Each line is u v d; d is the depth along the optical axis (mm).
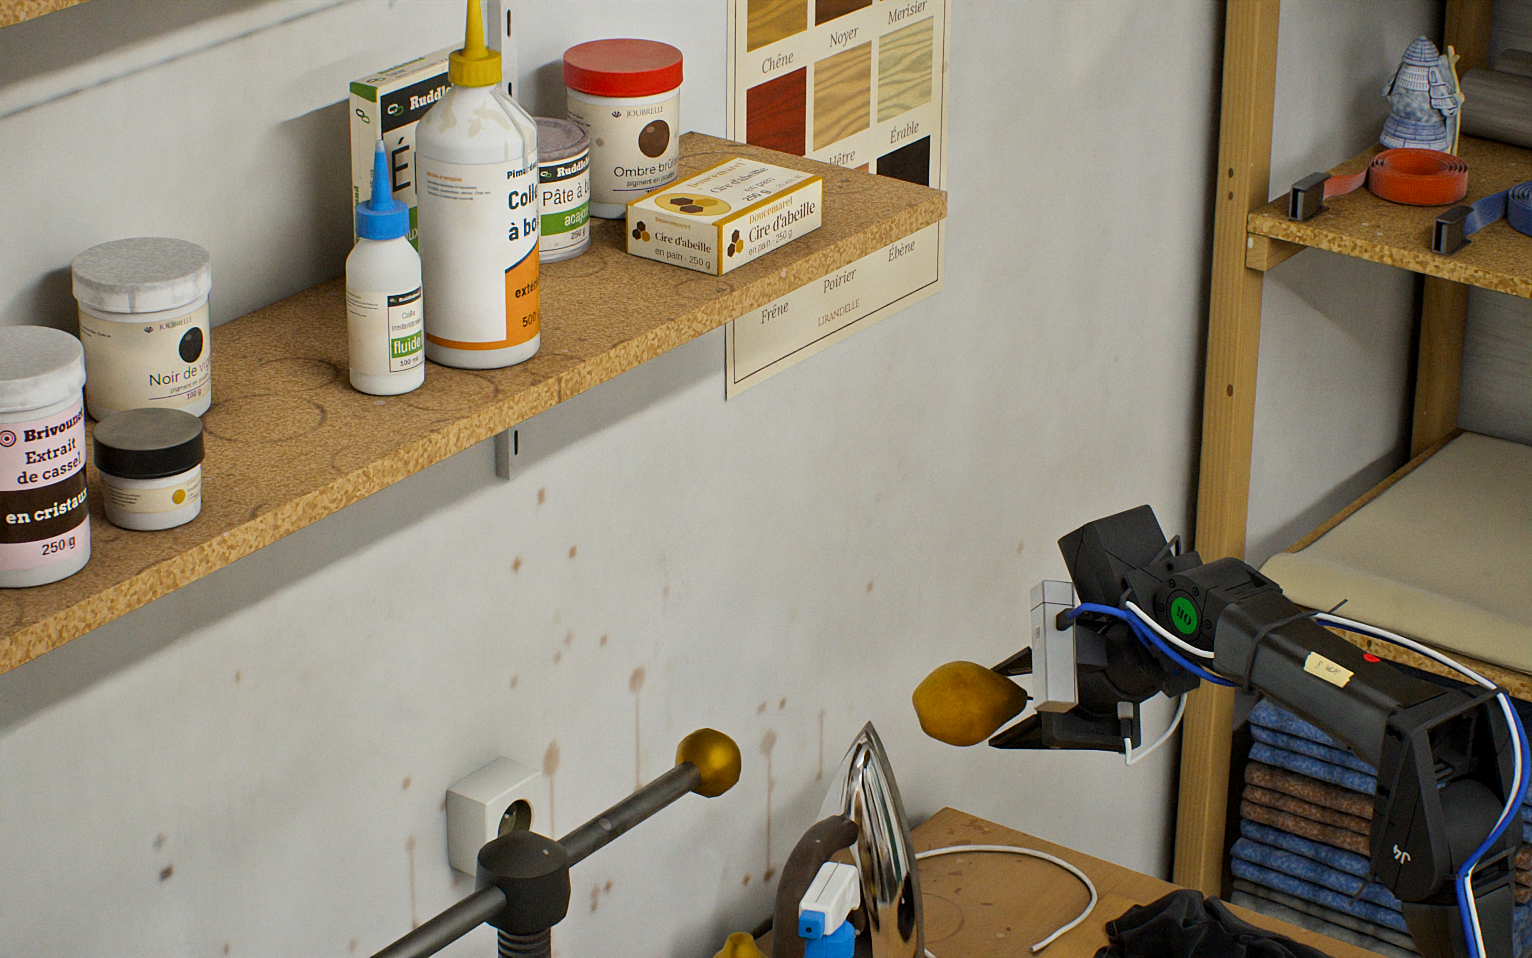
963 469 3013
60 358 1808
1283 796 3447
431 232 2088
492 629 2514
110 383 2014
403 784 2471
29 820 2163
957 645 3079
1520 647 3220
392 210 2045
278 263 2232
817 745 2924
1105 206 3108
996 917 2912
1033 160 2985
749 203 2291
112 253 2032
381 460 1992
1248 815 3470
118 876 2244
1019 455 3088
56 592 1826
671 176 2370
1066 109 3010
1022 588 3151
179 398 2024
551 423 2513
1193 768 3456
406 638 2434
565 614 2583
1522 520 3520
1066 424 3145
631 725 2690
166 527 1897
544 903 2031
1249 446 3341
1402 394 3752
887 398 2882
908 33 2774
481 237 2079
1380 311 3652
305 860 2400
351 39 2237
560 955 2685
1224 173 3219
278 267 2233
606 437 2572
